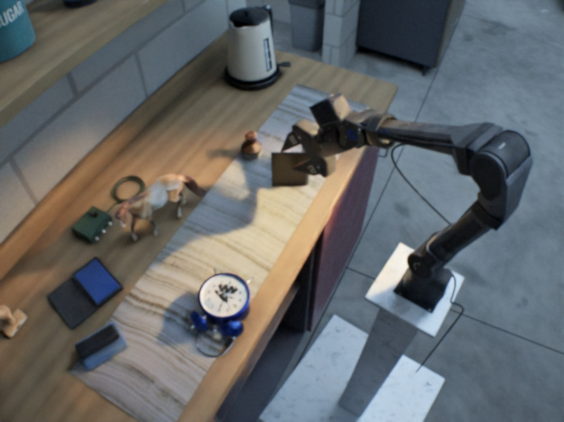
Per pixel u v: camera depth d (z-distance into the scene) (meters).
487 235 2.125
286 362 1.627
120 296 0.926
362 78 1.427
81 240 1.018
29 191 0.971
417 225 2.167
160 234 1.032
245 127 1.269
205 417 0.768
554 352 1.712
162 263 0.978
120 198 1.096
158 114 1.307
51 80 0.610
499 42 3.360
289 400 1.623
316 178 1.140
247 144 1.162
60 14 0.720
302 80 1.416
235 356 0.847
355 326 1.833
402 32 2.822
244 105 1.333
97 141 1.134
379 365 1.161
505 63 3.150
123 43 1.081
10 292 0.921
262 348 1.278
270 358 1.637
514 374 1.664
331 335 1.795
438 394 1.633
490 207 0.596
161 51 1.236
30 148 0.930
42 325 0.874
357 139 0.776
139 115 1.226
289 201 1.092
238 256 0.991
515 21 3.645
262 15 1.258
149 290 0.934
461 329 1.810
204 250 1.001
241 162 1.176
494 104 2.806
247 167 1.164
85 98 1.036
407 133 0.683
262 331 0.899
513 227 2.155
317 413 1.589
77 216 1.064
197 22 1.336
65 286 0.934
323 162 0.927
